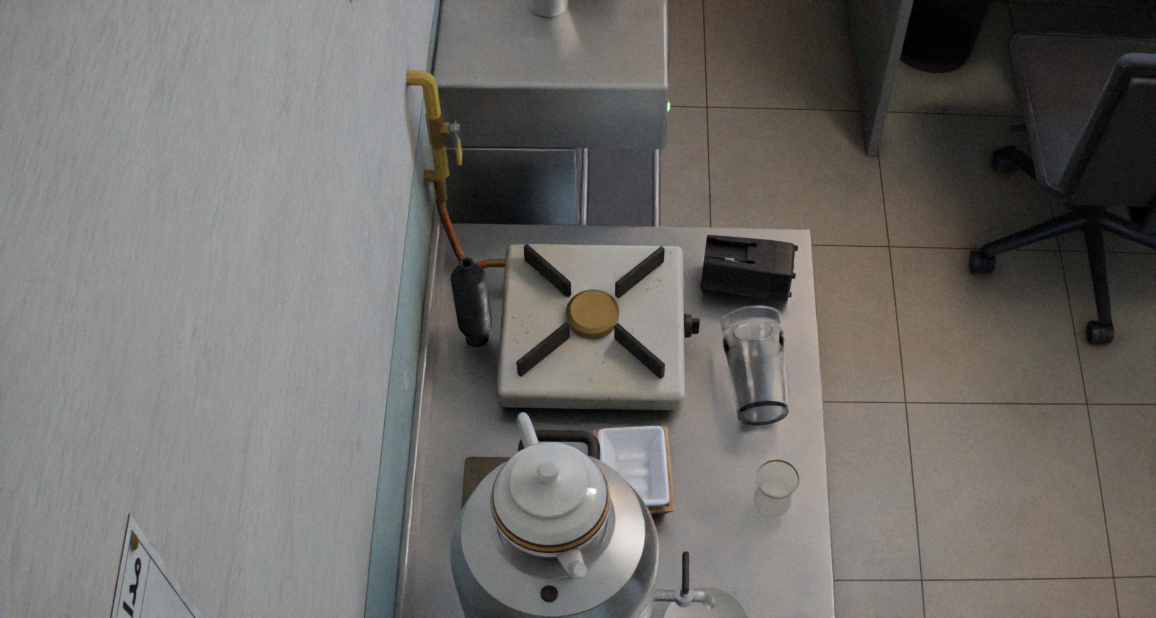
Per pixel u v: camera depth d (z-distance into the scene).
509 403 1.894
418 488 1.820
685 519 1.840
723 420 1.918
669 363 1.897
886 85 3.065
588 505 1.386
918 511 2.791
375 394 1.556
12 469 0.596
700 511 1.846
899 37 2.934
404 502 1.770
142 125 0.764
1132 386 2.937
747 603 1.775
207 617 0.903
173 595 0.827
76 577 0.672
